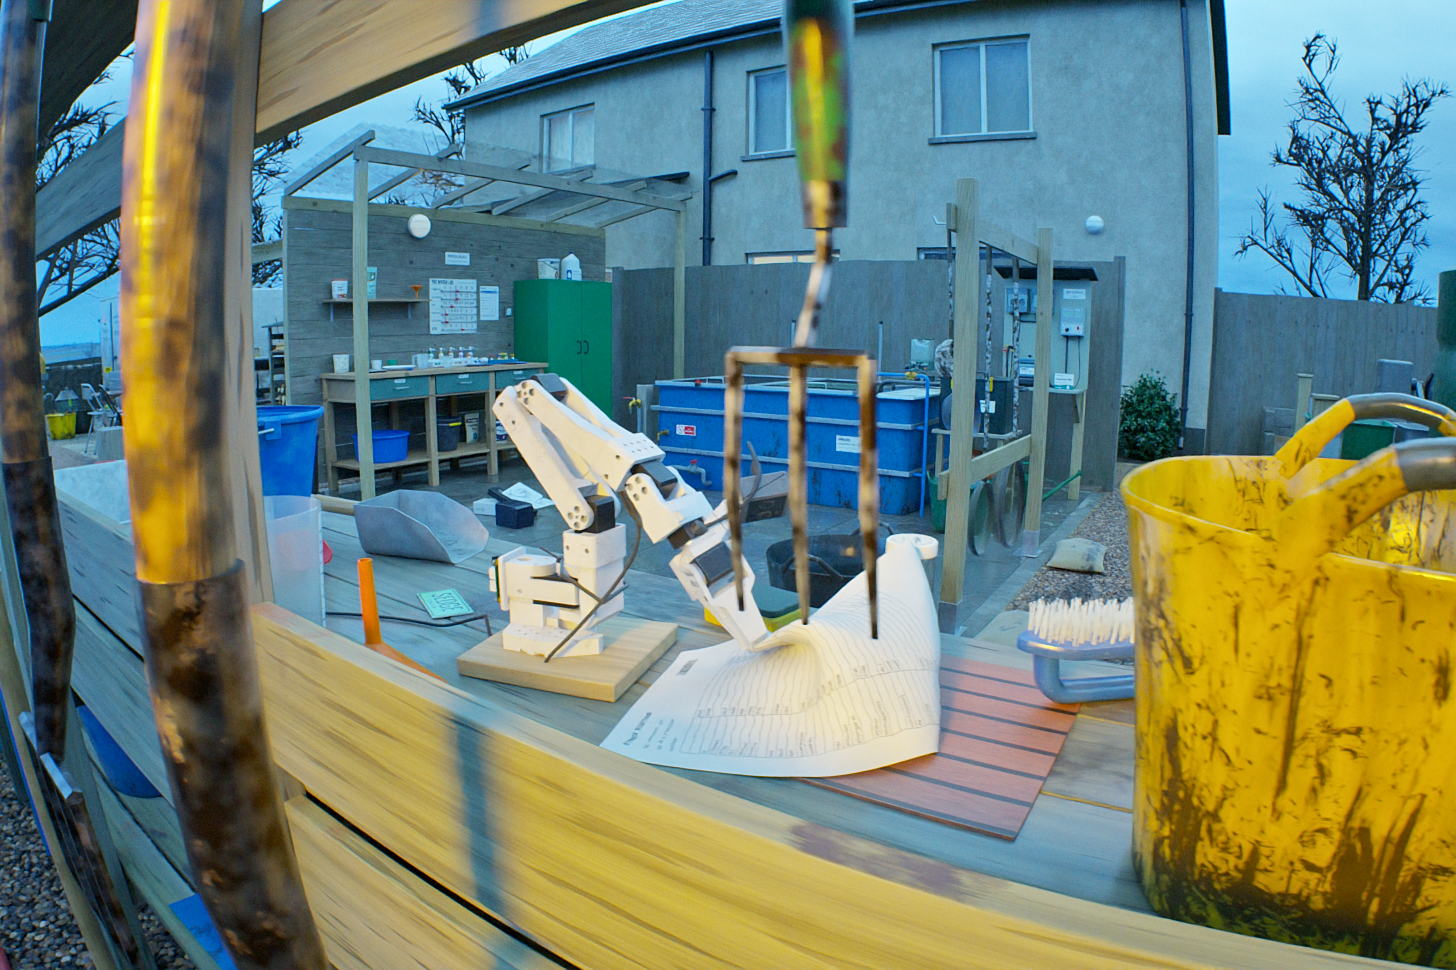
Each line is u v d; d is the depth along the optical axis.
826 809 0.507
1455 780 0.232
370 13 0.389
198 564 0.224
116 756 1.324
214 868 0.234
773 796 0.524
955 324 2.955
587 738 0.599
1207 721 0.325
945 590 3.124
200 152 0.207
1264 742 0.294
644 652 0.727
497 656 0.707
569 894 0.354
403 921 0.462
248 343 0.492
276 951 0.247
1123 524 4.990
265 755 0.248
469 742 0.376
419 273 6.388
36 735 0.466
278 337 10.873
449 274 6.647
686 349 8.128
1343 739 0.262
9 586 0.987
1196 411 7.940
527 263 7.371
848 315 7.129
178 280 0.209
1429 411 0.449
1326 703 0.267
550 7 0.318
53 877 1.377
